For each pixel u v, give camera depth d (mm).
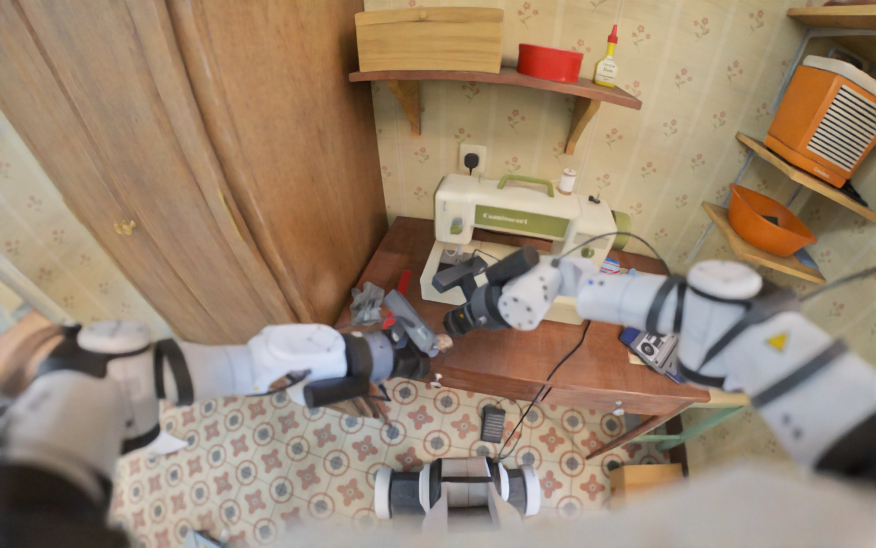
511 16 494
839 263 435
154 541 705
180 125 286
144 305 899
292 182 485
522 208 531
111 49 193
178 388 236
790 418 127
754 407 175
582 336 666
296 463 1074
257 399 1254
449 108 691
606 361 619
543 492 1031
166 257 575
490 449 1162
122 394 170
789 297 173
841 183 336
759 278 218
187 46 218
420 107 701
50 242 480
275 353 322
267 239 461
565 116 643
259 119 363
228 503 906
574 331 676
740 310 208
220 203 389
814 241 440
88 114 270
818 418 103
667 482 898
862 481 59
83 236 594
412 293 748
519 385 643
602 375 596
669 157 636
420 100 687
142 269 659
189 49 222
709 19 363
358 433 1191
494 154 765
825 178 349
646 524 63
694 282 244
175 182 370
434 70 471
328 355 367
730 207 594
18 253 386
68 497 64
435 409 1282
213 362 280
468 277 561
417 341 455
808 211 541
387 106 712
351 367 422
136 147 321
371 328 673
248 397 1256
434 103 687
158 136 303
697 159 611
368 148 751
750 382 181
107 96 247
